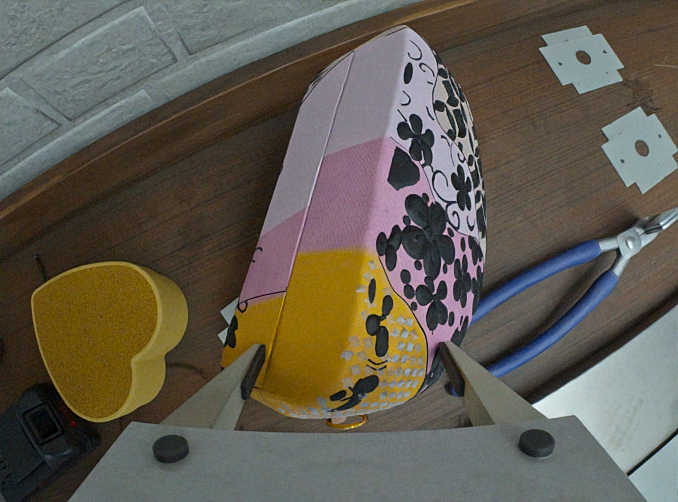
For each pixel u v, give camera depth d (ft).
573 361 1.076
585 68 1.254
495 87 1.241
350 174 0.541
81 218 1.185
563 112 1.223
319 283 0.488
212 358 1.100
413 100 0.566
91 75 0.812
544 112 1.223
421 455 0.197
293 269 0.537
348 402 0.412
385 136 0.530
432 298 0.498
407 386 0.461
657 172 1.177
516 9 1.162
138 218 1.180
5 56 0.623
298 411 0.460
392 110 0.546
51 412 0.921
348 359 0.410
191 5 0.778
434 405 1.065
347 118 0.611
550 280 1.122
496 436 0.207
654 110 1.225
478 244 0.634
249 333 0.548
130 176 1.141
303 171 0.634
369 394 0.425
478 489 0.168
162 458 0.186
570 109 1.225
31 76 0.711
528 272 1.052
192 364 1.097
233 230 1.167
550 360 1.079
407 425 1.057
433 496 0.167
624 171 1.179
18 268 1.159
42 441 0.843
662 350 0.993
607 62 1.260
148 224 1.176
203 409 0.337
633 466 0.931
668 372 0.979
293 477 0.183
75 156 0.979
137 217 1.181
